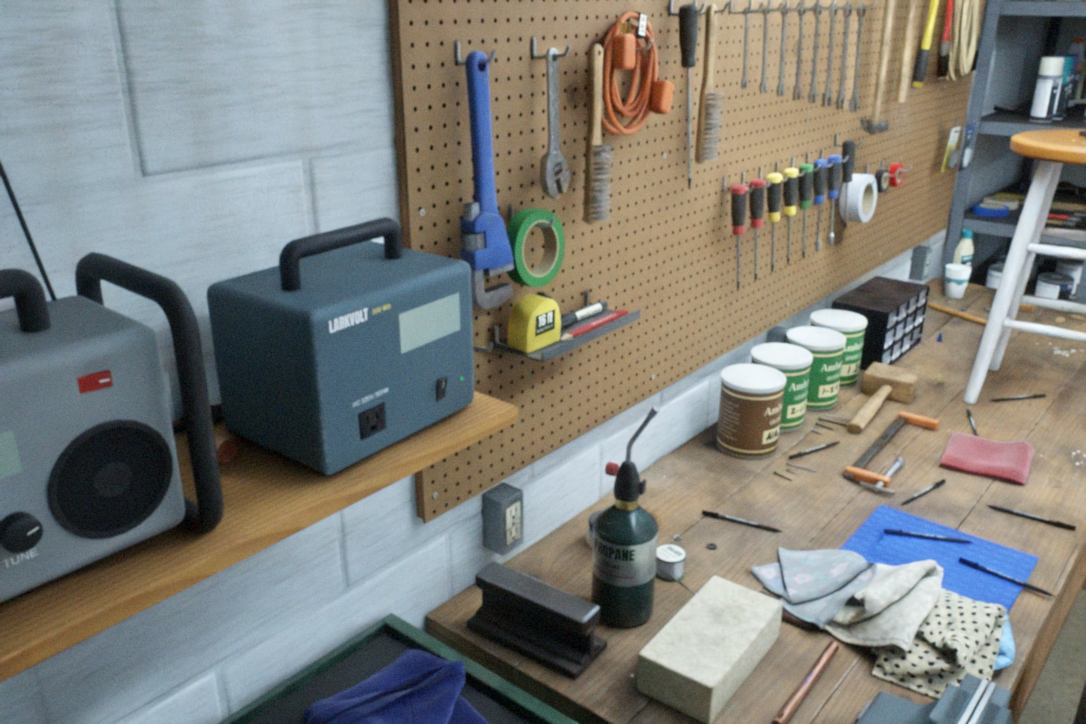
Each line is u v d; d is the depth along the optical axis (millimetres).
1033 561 1567
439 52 1167
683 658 1250
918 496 1768
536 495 1612
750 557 1586
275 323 859
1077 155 1875
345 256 1008
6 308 858
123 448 734
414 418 971
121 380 719
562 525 1680
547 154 1318
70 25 842
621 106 1440
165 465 766
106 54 873
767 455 1922
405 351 936
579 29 1368
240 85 988
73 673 1002
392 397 936
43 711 989
